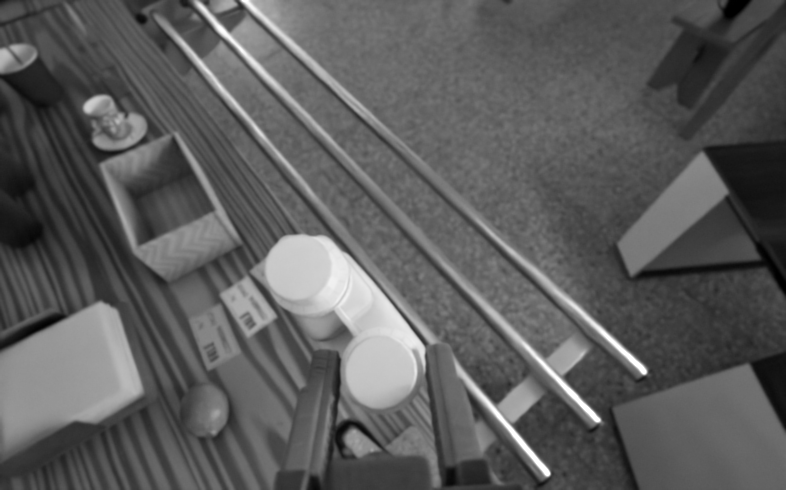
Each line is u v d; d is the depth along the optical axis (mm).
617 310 1548
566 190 1843
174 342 586
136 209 672
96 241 676
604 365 1443
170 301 619
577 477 1269
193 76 2291
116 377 519
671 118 2069
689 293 1579
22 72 770
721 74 2237
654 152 1953
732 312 1537
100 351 537
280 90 984
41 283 637
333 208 1810
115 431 527
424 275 1634
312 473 120
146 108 840
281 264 160
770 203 1047
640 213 1774
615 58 2321
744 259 1562
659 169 1899
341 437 498
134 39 963
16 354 536
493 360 1457
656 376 1421
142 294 625
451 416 135
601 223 1749
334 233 776
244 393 549
